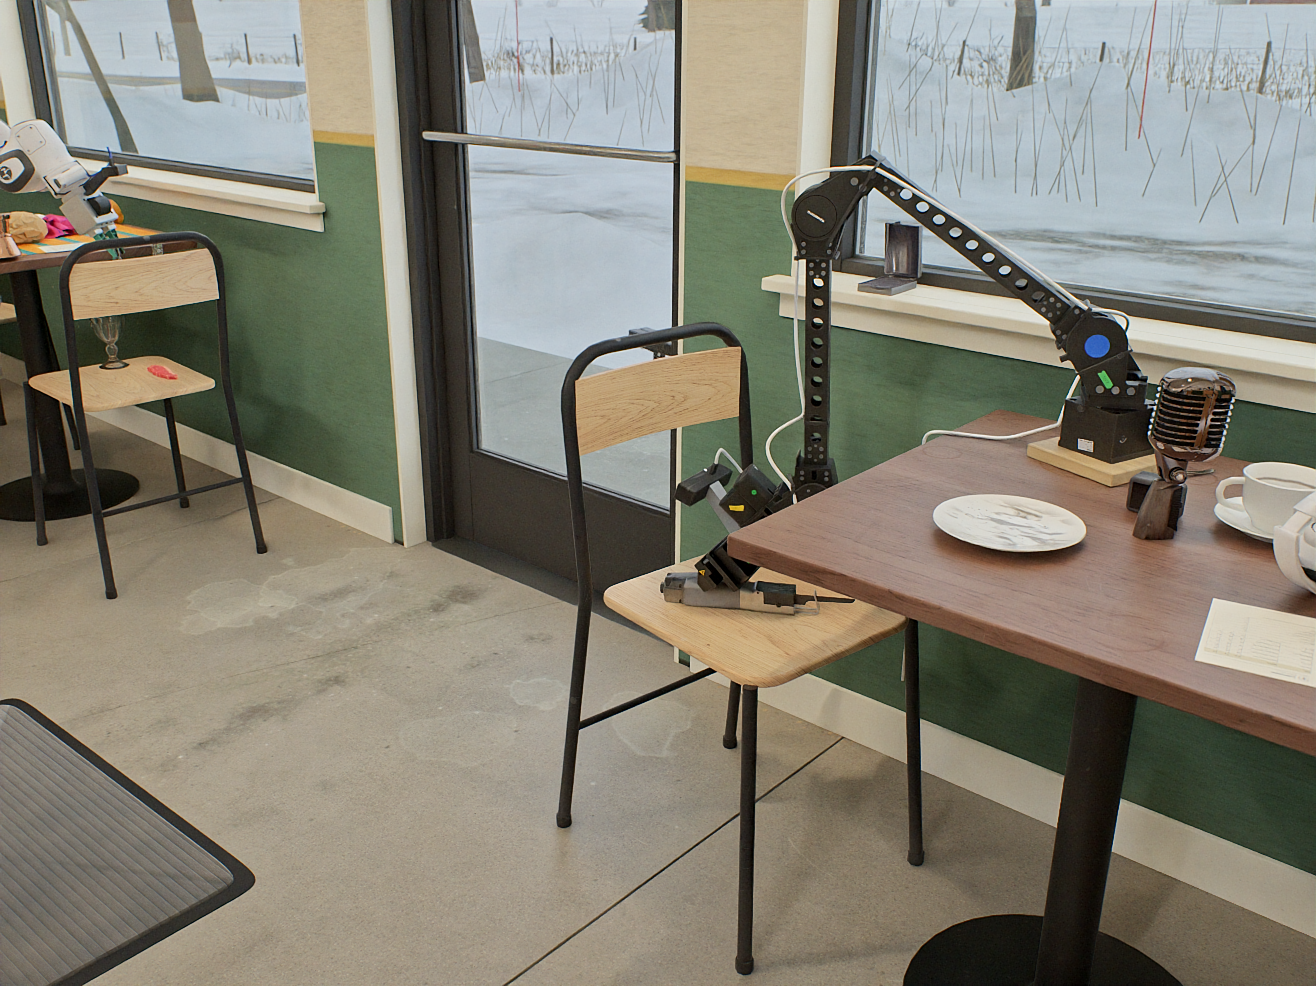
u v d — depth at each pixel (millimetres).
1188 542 1383
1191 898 1928
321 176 3029
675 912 1891
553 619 2828
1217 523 1437
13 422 4213
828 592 1916
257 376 3490
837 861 2009
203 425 3784
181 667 2606
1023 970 1751
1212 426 1327
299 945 1818
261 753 2299
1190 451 1334
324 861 2002
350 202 2978
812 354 1663
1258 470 1430
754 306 2244
